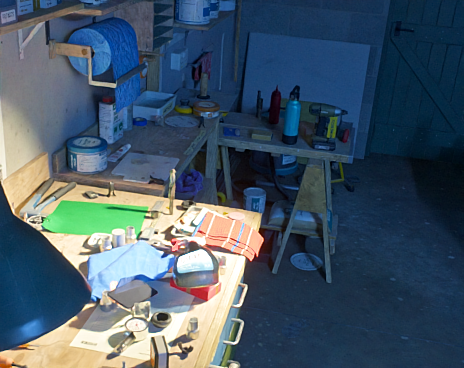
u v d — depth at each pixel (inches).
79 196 80.64
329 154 119.79
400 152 203.81
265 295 126.22
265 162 177.82
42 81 80.41
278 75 191.81
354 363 109.31
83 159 86.08
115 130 98.42
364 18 183.91
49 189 81.92
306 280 132.38
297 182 179.37
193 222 72.43
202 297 61.37
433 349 114.50
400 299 128.45
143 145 98.75
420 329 119.69
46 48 80.22
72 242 69.98
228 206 139.28
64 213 76.07
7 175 75.31
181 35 128.97
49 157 85.39
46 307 25.03
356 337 115.96
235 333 80.12
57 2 70.75
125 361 50.68
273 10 188.27
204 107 112.67
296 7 186.68
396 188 180.41
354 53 186.24
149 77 120.32
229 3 133.85
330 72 188.72
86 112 95.31
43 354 52.96
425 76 192.48
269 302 124.10
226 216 78.33
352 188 175.78
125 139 100.62
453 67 190.68
